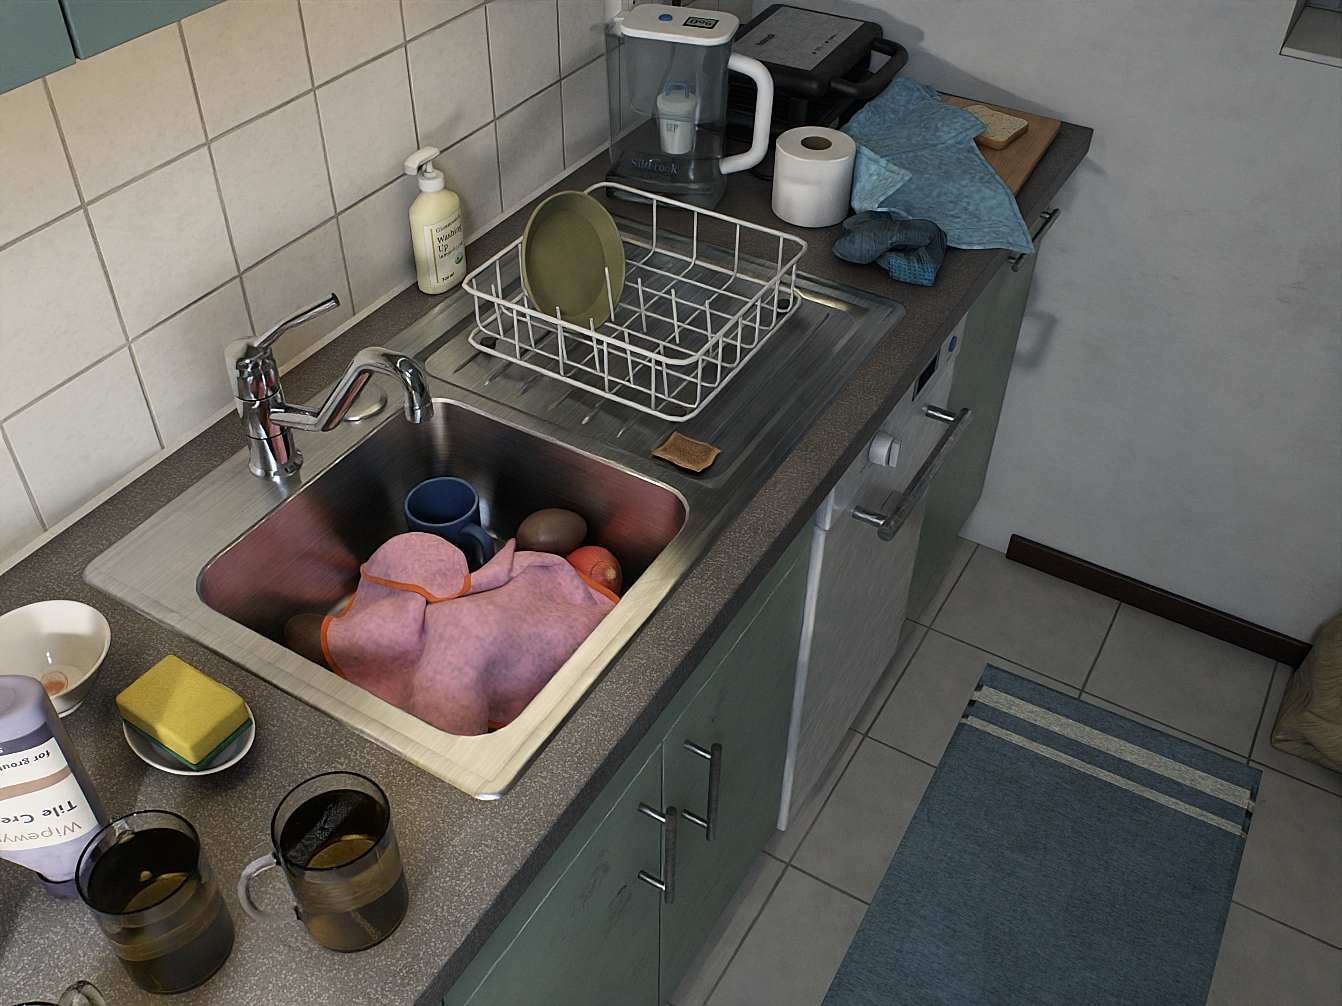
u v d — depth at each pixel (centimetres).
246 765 100.7
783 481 128.4
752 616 138.2
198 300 126.9
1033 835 201.8
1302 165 180.5
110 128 110.6
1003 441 236.9
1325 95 173.5
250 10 119.5
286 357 141.5
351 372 110.8
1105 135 193.1
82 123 107.9
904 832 202.6
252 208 128.9
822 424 135.6
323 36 129.0
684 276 159.0
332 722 104.1
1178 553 230.7
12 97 101.3
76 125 107.5
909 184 175.6
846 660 184.3
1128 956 185.9
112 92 109.4
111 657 109.1
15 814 83.6
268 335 118.3
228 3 116.9
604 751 102.3
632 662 109.6
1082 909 191.8
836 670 180.7
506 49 156.7
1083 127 193.6
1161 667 230.0
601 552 133.7
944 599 242.5
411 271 156.0
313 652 125.5
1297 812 206.2
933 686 226.0
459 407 137.5
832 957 186.0
